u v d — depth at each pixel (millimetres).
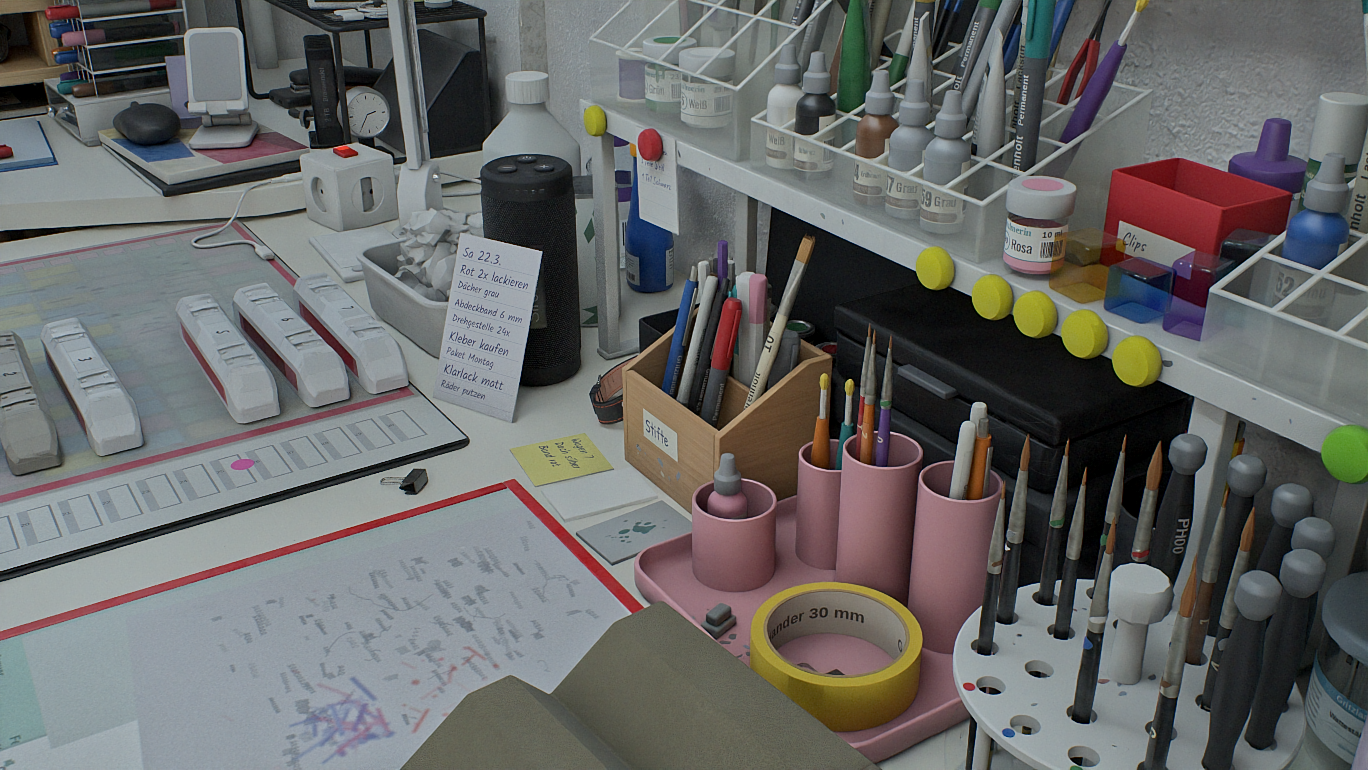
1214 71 744
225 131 1521
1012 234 672
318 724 678
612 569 825
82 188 1434
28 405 946
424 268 1143
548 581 794
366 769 648
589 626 753
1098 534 767
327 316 1104
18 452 922
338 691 702
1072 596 576
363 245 1347
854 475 739
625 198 1264
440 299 1101
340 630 750
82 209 1403
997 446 757
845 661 735
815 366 847
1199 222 629
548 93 1201
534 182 984
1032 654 573
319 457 949
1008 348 795
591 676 642
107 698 697
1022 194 657
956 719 685
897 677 678
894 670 680
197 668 720
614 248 1068
